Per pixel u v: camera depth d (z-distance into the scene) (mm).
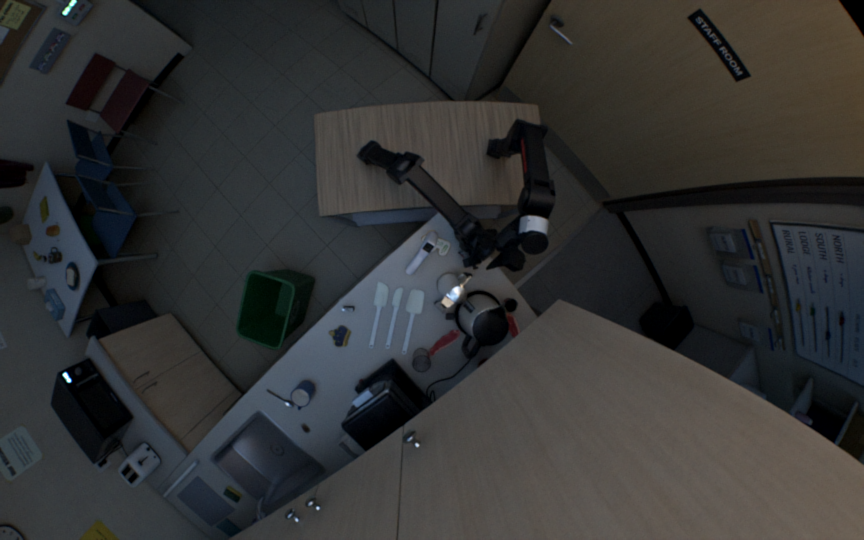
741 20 230
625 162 1307
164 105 1816
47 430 1109
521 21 915
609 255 2007
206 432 1740
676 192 1168
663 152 1004
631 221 1818
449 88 1609
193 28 1622
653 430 254
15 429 893
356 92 1816
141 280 2184
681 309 1717
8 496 646
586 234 1983
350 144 1125
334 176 1158
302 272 2129
